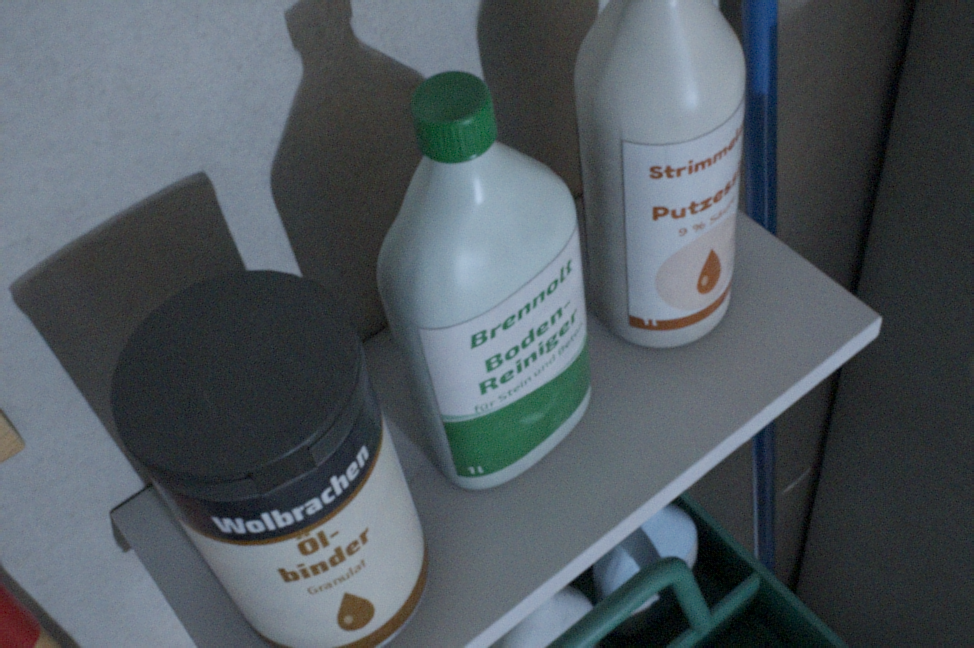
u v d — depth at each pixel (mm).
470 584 636
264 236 635
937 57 908
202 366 495
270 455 466
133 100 533
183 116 555
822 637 995
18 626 603
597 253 671
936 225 1018
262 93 576
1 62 482
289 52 572
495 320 556
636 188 602
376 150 649
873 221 1085
